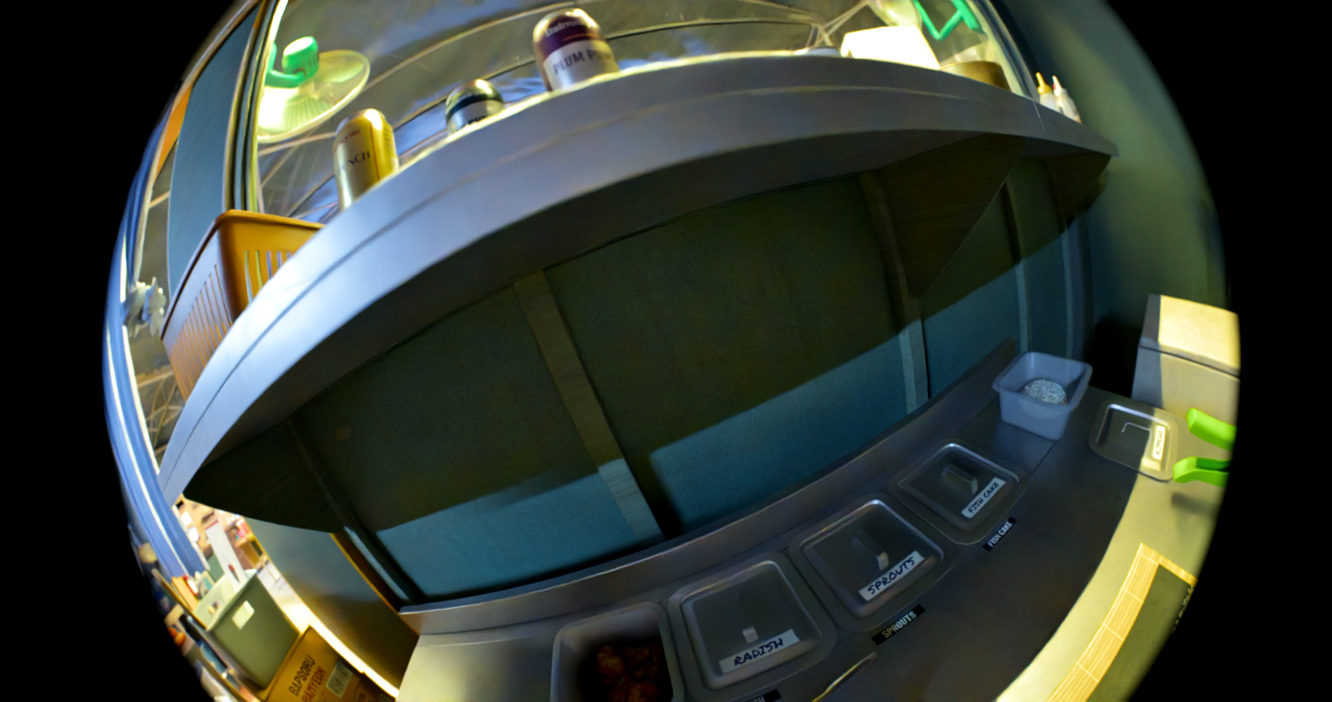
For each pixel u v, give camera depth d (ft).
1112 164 1.136
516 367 1.394
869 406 1.769
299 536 1.136
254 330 0.275
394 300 0.621
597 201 0.676
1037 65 1.354
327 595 1.237
